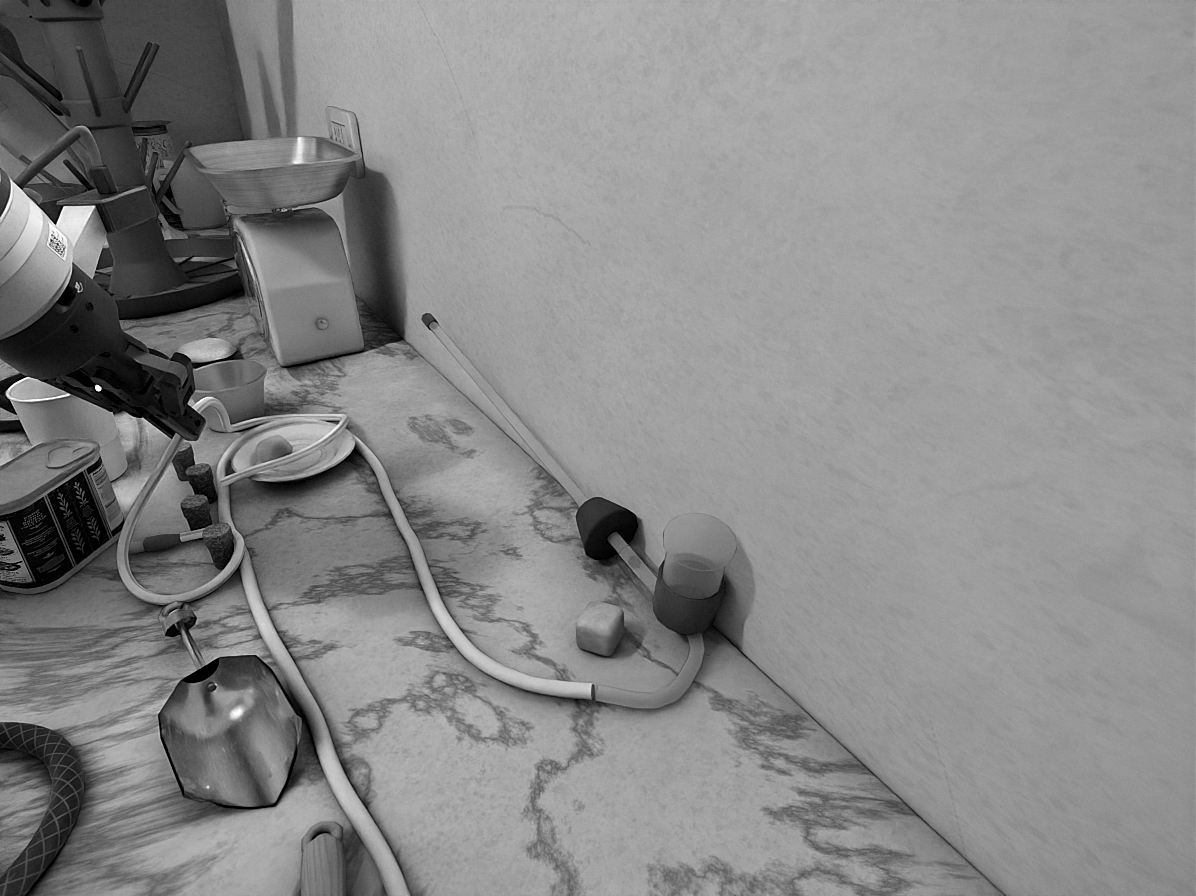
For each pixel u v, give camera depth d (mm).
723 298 451
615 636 519
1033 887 368
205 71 1698
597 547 600
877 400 372
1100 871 334
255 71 1468
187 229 1635
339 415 818
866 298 361
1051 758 340
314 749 463
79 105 1107
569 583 594
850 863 395
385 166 934
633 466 598
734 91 399
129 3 1584
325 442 749
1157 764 299
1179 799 296
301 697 487
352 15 892
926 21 301
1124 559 289
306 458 753
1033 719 343
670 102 445
